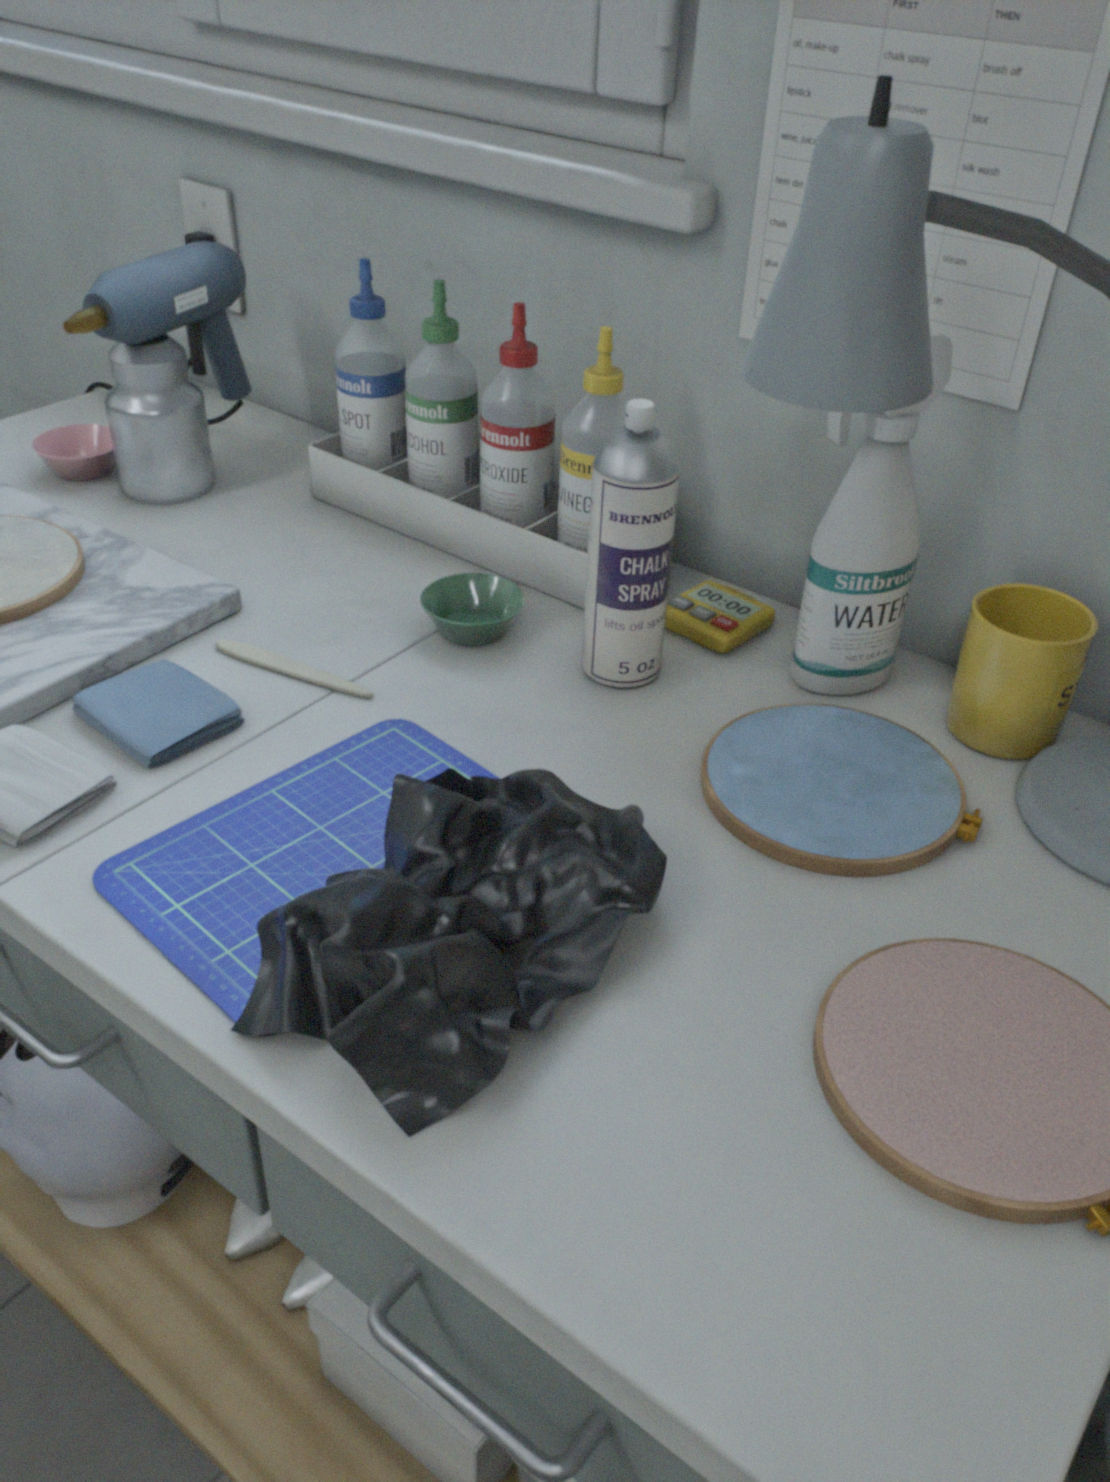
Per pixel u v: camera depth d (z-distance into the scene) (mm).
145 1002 663
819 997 683
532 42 973
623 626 886
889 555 857
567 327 1044
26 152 1385
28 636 910
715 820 801
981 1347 530
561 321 1045
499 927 684
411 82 1086
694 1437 501
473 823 739
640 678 915
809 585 884
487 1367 651
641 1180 587
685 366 991
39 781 786
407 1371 1077
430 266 1105
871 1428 502
